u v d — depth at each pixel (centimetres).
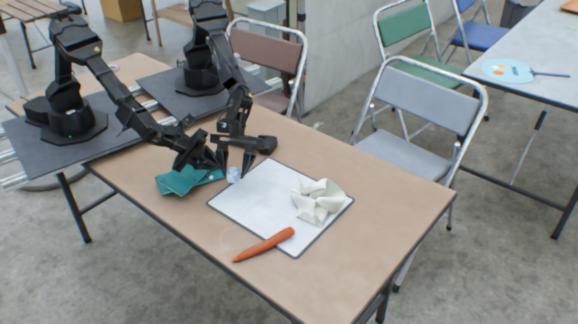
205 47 157.8
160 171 134.0
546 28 215.5
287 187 126.9
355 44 303.0
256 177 130.6
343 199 116.7
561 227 197.0
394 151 182.5
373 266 104.7
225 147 123.5
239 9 445.7
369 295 98.5
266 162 136.1
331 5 261.3
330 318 94.2
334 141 144.7
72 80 135.7
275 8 233.5
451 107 163.9
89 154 135.2
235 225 115.9
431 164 175.4
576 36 207.4
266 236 112.3
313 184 116.0
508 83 173.1
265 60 208.3
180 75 175.2
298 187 126.8
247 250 106.9
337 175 131.2
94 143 139.7
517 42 203.2
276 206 120.8
